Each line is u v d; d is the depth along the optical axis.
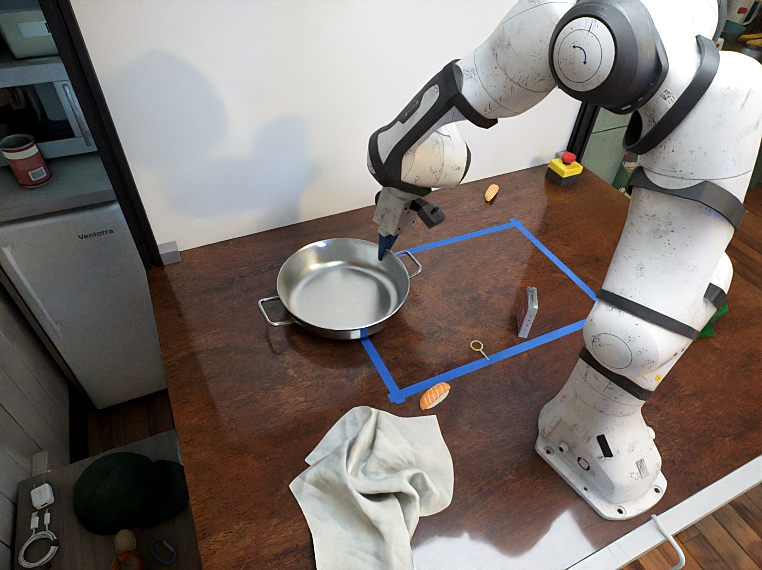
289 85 1.037
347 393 0.921
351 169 1.245
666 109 0.496
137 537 1.068
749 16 2.536
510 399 0.925
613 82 0.477
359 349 0.996
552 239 1.276
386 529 0.712
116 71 0.886
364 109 1.150
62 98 1.251
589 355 0.729
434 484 0.802
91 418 1.791
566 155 1.431
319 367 0.960
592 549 0.742
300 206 1.253
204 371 0.944
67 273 1.369
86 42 0.839
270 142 1.103
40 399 1.471
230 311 1.055
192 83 0.954
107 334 1.563
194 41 0.908
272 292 1.101
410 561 0.701
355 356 0.983
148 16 0.853
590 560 0.734
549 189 1.444
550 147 1.508
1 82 1.177
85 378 1.643
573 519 0.773
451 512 0.773
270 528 0.746
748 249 2.647
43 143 1.300
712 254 0.543
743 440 0.883
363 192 1.310
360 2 0.989
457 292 1.123
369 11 1.008
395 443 0.816
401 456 0.805
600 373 0.709
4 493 1.112
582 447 0.786
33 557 1.033
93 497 1.035
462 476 0.815
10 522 1.103
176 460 1.194
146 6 0.842
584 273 1.186
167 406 1.838
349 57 1.053
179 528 1.084
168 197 1.085
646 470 0.763
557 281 1.163
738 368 0.999
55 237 1.289
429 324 1.051
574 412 0.788
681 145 0.495
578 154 1.535
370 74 1.099
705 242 0.535
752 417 0.918
